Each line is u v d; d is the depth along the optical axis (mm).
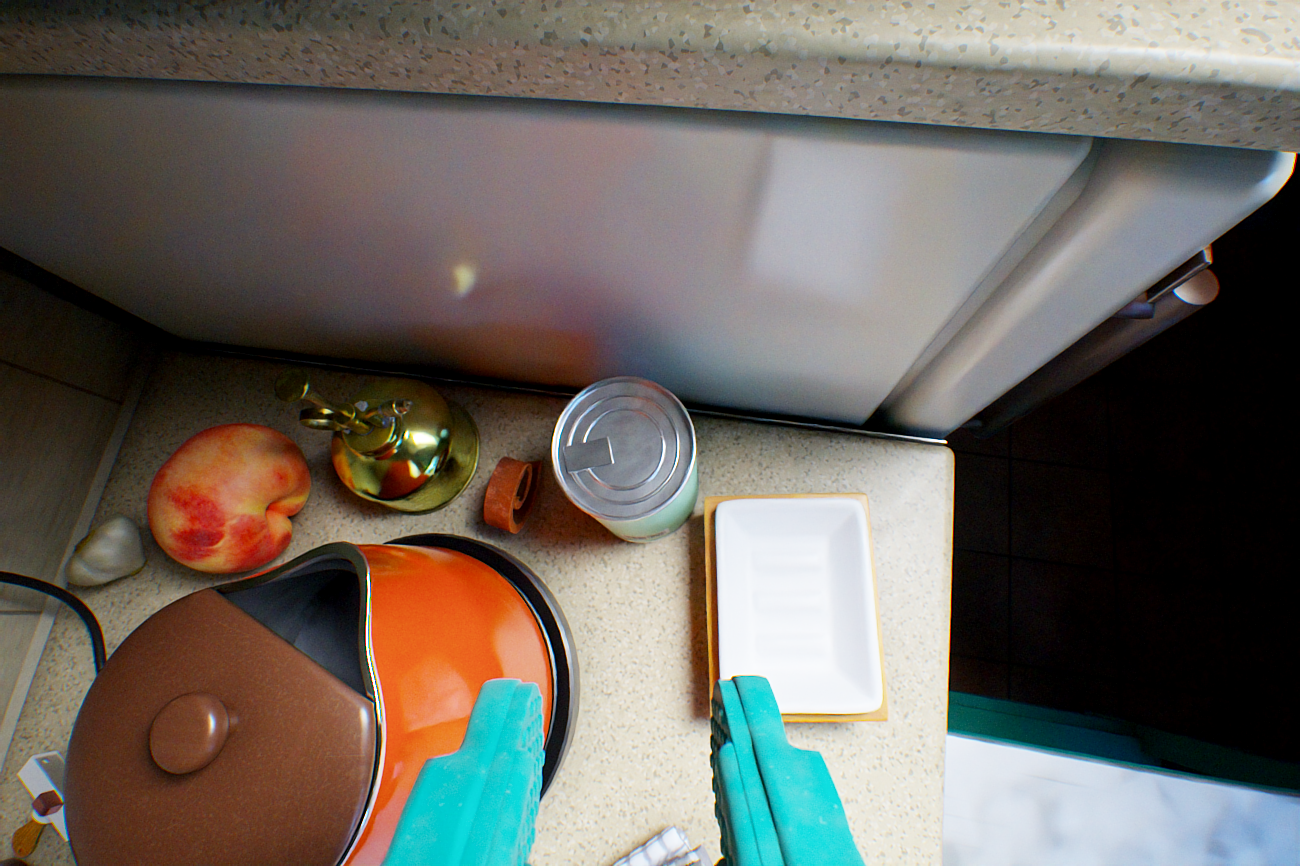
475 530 422
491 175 223
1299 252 1359
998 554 1237
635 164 205
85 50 192
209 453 372
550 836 365
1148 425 1282
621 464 317
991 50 147
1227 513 1219
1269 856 430
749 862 81
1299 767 673
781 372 359
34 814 377
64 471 430
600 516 307
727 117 182
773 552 378
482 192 234
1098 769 457
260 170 243
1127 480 1254
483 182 228
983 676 1176
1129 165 180
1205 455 1254
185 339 491
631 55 163
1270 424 1260
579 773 374
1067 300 240
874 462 412
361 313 375
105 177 266
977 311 281
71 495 437
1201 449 1258
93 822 210
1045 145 171
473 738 104
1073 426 1295
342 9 169
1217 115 151
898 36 150
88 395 441
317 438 452
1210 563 1196
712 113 183
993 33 147
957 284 242
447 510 428
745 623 365
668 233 241
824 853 81
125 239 325
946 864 449
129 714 218
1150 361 1320
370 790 214
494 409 446
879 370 334
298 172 240
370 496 384
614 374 408
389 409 334
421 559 311
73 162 258
